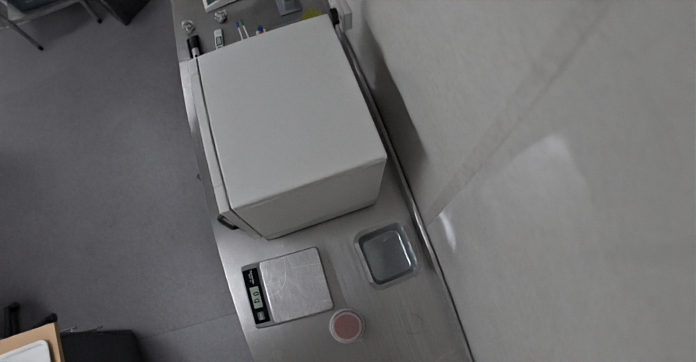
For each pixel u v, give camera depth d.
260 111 0.894
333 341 1.154
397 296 1.189
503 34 0.451
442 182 0.894
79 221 2.161
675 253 0.277
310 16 1.249
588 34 0.305
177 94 2.379
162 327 2.005
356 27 1.171
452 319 1.120
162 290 2.061
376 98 1.247
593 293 0.421
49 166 2.262
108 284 2.062
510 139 0.533
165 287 2.066
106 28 2.558
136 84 2.409
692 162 0.240
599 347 0.425
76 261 2.094
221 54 0.937
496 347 0.845
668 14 0.223
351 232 1.241
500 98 0.521
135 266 2.094
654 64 0.247
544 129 0.441
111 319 2.007
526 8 0.383
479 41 0.517
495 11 0.447
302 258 1.186
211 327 2.013
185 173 2.240
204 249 2.125
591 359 0.449
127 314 2.018
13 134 2.332
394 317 1.173
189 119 1.346
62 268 2.080
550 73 0.388
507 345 0.770
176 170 2.245
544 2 0.349
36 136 2.325
